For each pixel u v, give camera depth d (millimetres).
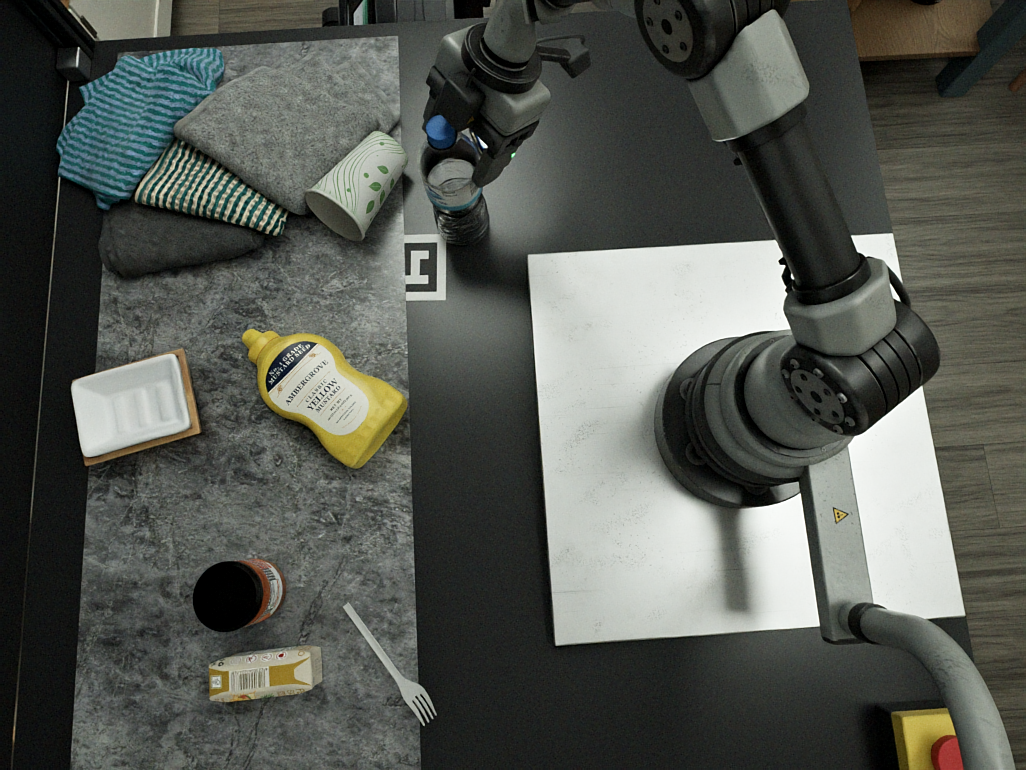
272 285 803
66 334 792
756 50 362
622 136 845
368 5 1374
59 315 797
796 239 418
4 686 693
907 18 1544
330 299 799
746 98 374
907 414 752
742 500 688
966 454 1496
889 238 796
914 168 1641
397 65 865
